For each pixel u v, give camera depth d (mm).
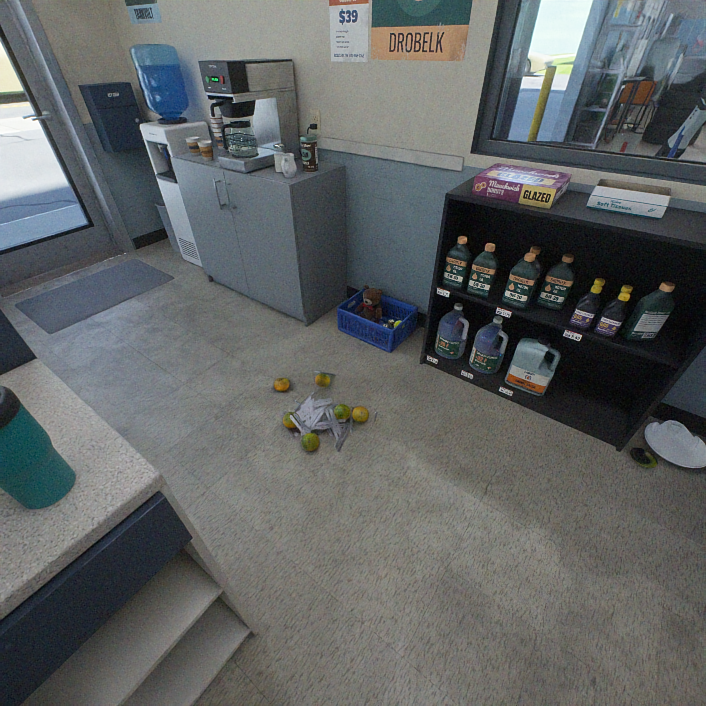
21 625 444
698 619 1154
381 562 1287
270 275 2259
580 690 1031
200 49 2225
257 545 1334
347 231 2292
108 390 1935
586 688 1034
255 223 2081
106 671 745
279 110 1936
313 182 1902
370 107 1796
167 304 2565
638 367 1675
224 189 2086
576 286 1649
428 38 1502
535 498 1462
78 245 3020
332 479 1532
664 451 1613
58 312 2485
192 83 2410
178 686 983
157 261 3070
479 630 1137
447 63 1511
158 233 3347
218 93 1748
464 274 1655
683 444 1638
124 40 2578
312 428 1701
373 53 1656
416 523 1390
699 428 1673
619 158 1401
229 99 1874
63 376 2018
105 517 498
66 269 2974
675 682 1042
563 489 1491
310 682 1048
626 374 1723
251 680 1052
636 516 1404
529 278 1485
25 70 2403
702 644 1107
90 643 780
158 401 1873
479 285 1628
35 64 2402
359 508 1436
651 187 1290
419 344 2207
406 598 1204
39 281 2827
